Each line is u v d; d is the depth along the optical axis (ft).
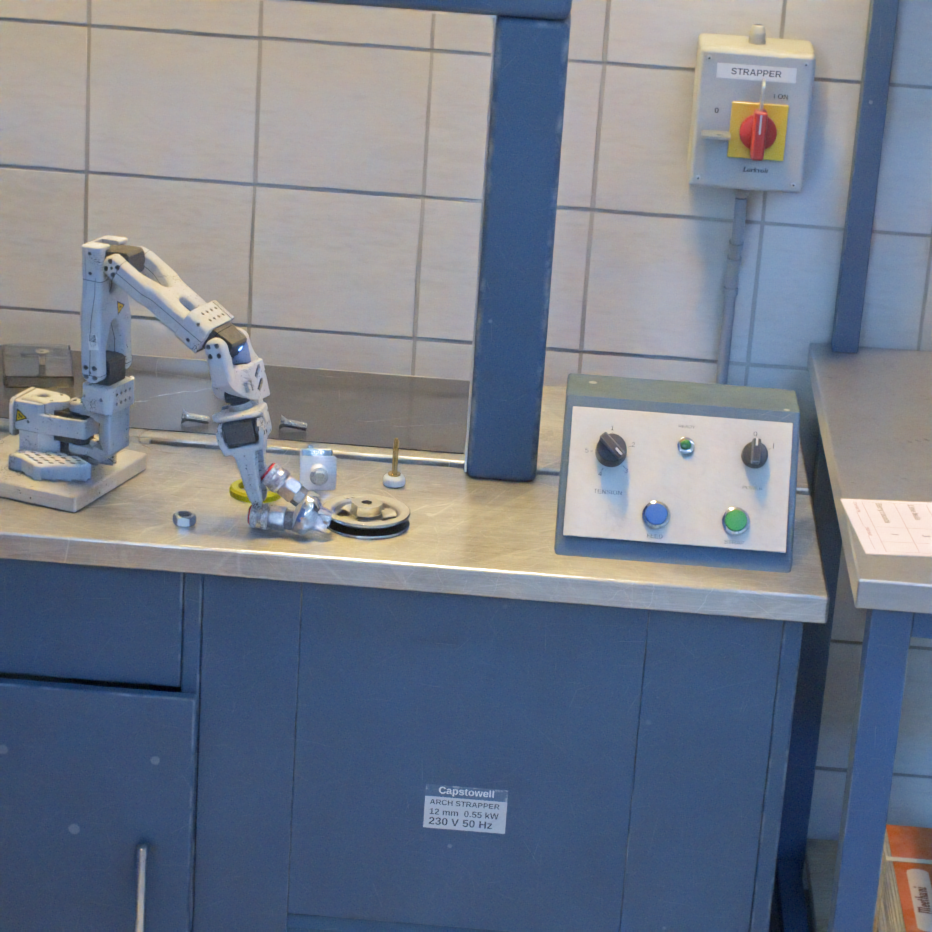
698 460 9.139
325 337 10.855
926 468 9.431
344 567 8.950
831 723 11.302
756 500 9.101
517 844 9.370
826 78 10.395
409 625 9.114
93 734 9.252
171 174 10.663
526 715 9.203
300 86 10.516
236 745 9.302
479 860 9.399
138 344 10.910
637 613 9.053
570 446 9.156
